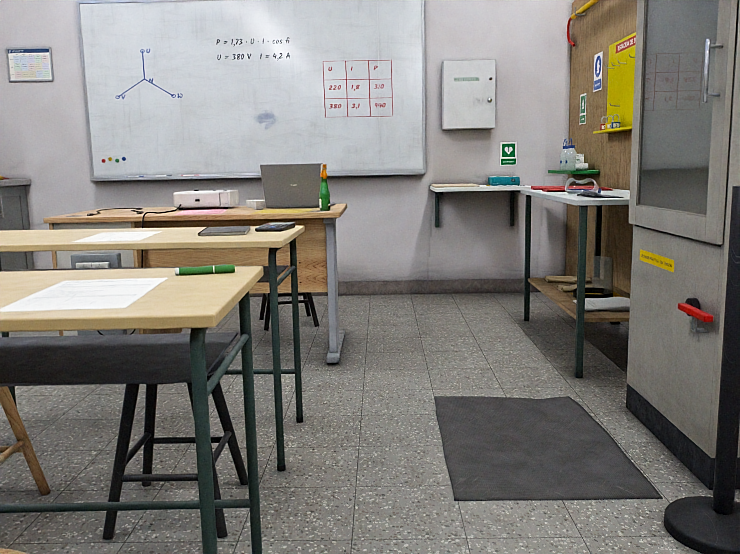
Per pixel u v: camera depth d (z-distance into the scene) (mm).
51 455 2374
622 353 3468
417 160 4971
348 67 4873
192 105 4930
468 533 1821
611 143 4034
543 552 1726
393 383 3072
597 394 2873
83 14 4840
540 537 1795
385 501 2003
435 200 5011
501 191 5021
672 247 2257
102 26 4851
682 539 1749
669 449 2310
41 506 1587
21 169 5042
